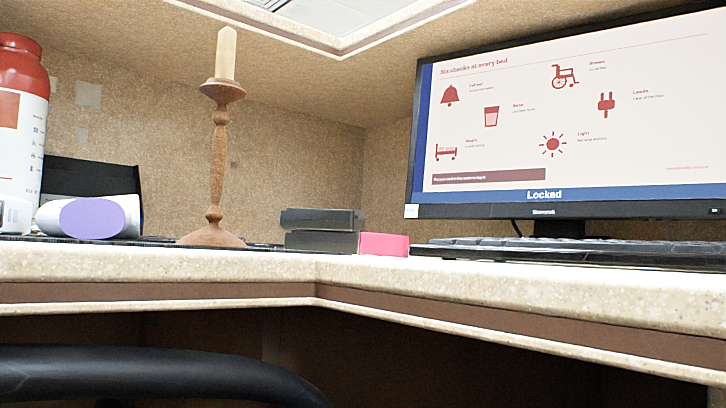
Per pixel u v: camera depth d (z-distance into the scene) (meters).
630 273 0.244
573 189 0.661
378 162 1.368
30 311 0.271
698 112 0.592
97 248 0.295
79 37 0.867
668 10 0.631
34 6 0.756
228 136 1.163
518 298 0.248
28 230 0.525
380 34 0.840
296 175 1.278
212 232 0.408
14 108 0.712
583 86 0.677
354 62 0.929
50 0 0.734
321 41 0.899
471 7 0.699
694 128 0.591
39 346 0.285
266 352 0.450
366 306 0.339
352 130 1.397
